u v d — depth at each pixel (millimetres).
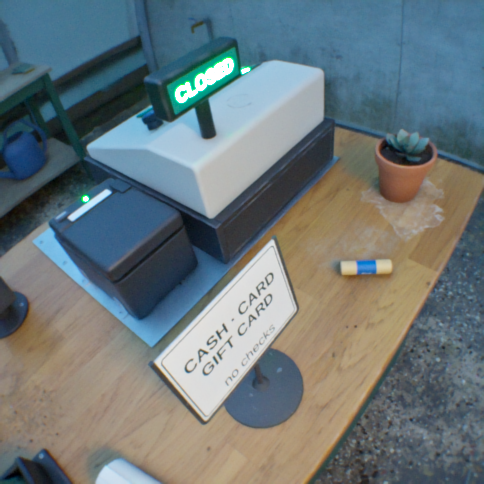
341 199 731
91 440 483
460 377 1301
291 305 474
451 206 678
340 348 528
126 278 536
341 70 2237
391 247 635
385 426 1240
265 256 407
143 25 3046
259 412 479
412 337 1447
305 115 689
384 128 2311
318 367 514
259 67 724
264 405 483
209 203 578
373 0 1787
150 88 462
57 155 2386
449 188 710
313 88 671
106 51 2985
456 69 1748
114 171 729
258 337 439
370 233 663
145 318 603
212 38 2735
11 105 1850
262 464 440
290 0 2114
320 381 500
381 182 694
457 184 715
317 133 719
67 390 539
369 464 1160
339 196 738
